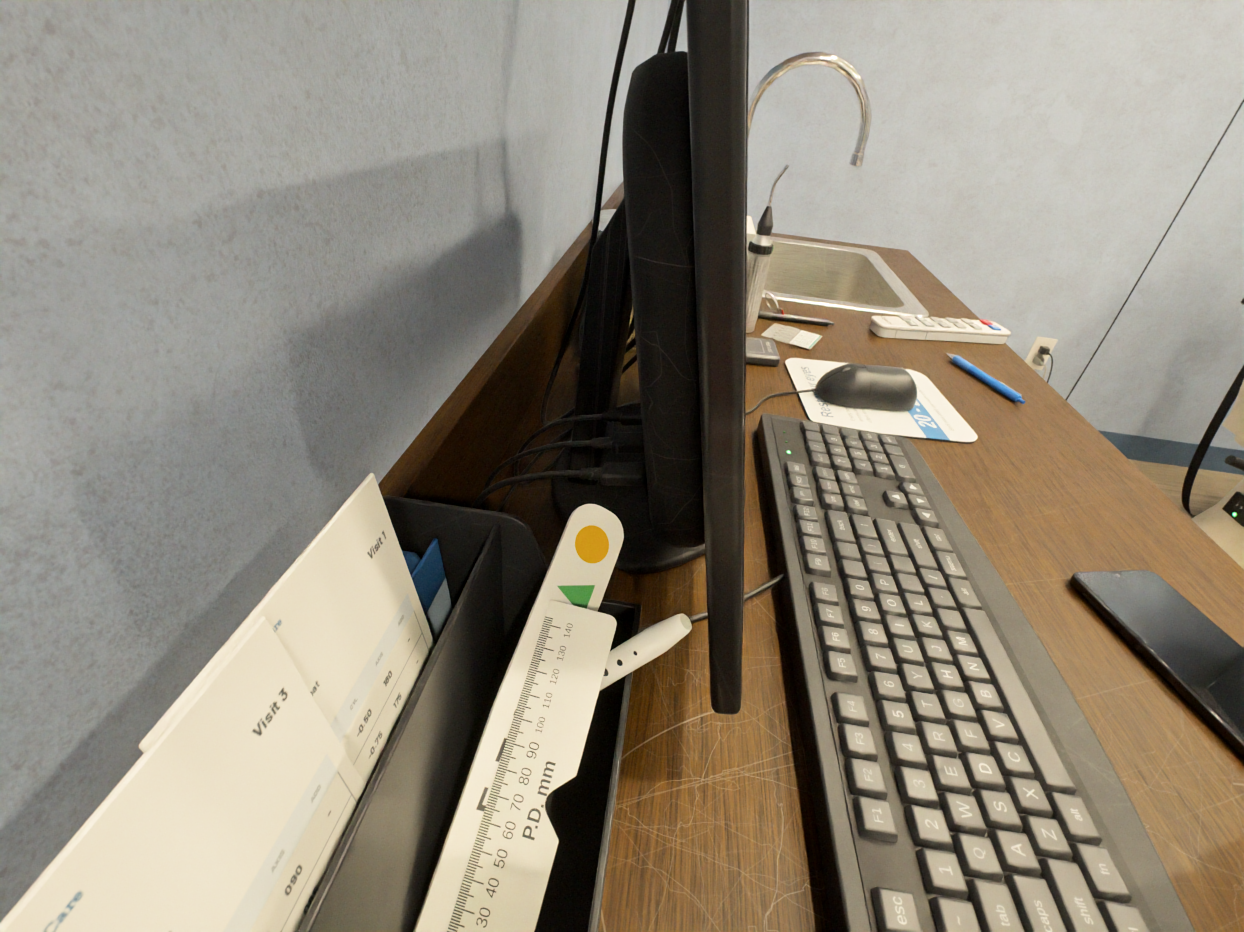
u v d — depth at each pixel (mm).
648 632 253
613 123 1013
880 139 1804
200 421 204
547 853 237
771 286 1367
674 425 275
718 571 229
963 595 410
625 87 1092
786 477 509
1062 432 681
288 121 226
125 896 128
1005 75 1687
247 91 204
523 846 238
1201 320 1988
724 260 166
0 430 143
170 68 173
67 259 152
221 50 190
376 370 321
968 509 535
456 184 391
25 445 149
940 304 1048
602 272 392
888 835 271
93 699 178
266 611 171
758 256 780
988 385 772
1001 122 1748
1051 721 341
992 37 1644
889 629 374
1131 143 1743
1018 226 1893
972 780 300
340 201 266
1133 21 1595
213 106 190
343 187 267
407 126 316
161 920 136
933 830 274
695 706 343
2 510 146
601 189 487
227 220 203
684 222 234
